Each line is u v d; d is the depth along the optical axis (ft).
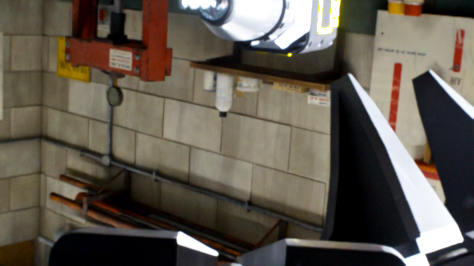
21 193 14.983
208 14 1.582
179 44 12.182
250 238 11.508
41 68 14.817
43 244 15.392
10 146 14.643
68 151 14.523
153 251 0.591
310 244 0.598
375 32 9.713
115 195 13.166
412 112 9.316
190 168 12.289
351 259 0.593
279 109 10.905
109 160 13.499
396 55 9.392
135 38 12.880
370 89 9.691
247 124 11.333
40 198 15.311
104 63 11.418
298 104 10.664
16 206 14.955
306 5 1.842
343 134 1.035
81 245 0.591
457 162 1.164
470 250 1.022
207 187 12.048
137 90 12.998
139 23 12.775
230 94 10.820
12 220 14.944
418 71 9.209
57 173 14.821
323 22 1.969
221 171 11.805
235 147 11.542
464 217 1.176
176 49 12.240
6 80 14.338
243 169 11.487
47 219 15.214
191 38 11.985
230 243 11.282
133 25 12.884
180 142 12.392
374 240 0.993
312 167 10.597
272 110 10.995
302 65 10.560
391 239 0.973
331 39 2.068
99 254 0.591
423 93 1.179
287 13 1.749
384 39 9.485
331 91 1.058
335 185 1.010
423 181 0.947
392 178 0.933
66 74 14.283
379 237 0.988
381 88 9.580
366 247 0.600
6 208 14.813
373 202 0.998
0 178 14.622
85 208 12.808
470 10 8.821
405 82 9.343
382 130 0.982
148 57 10.932
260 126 11.163
